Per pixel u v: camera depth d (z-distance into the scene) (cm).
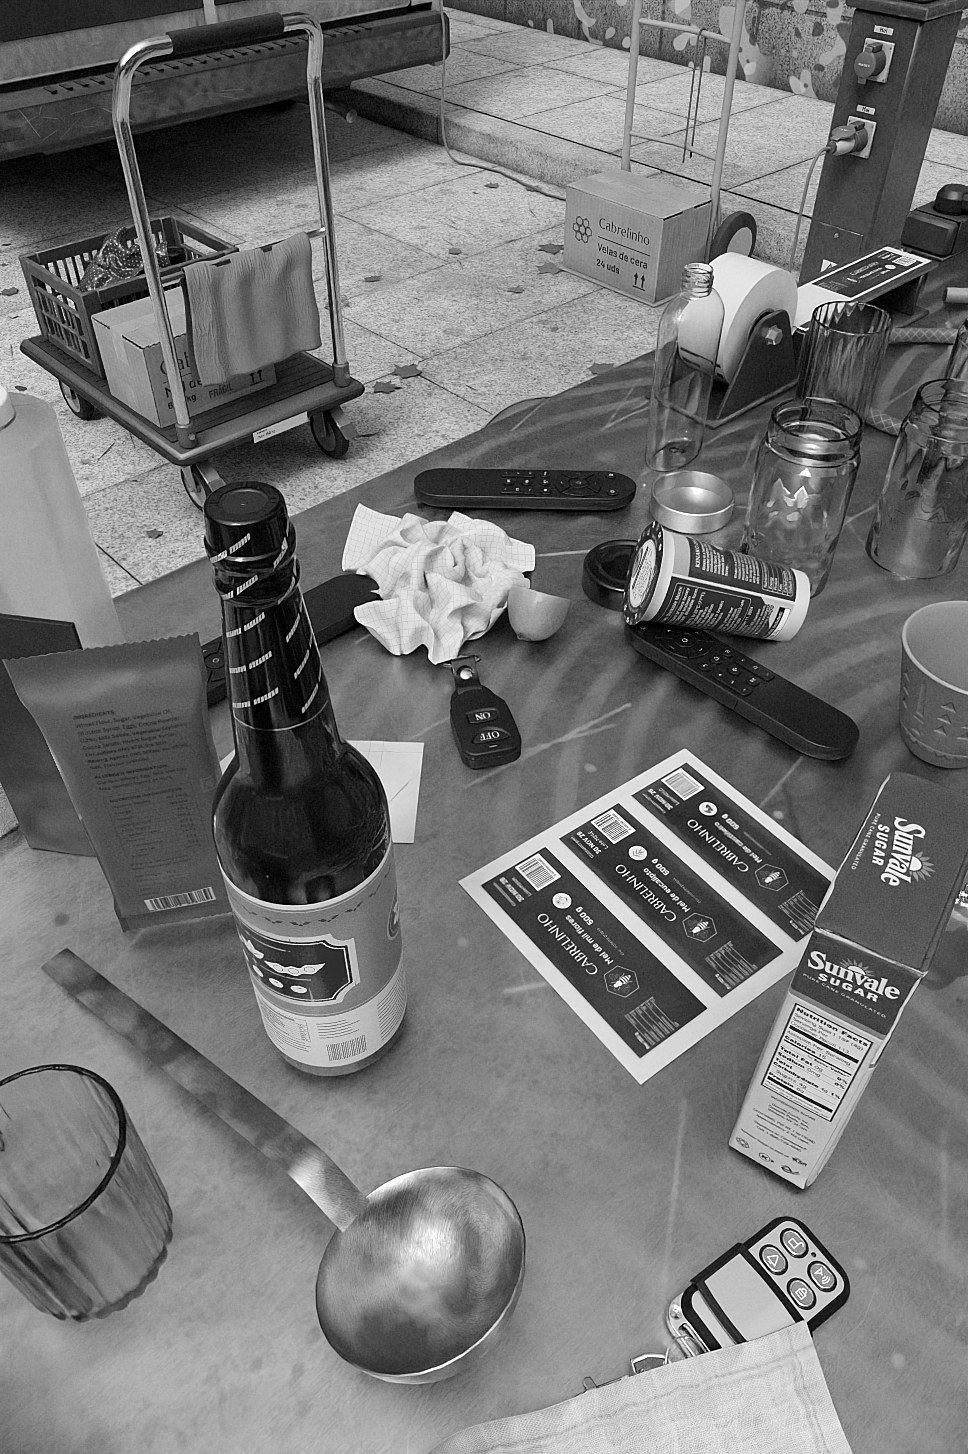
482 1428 39.6
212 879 53.5
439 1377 38.2
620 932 57.0
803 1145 45.3
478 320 309.6
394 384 281.1
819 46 426.3
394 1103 50.4
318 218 367.8
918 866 38.2
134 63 172.0
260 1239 46.0
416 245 350.6
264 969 45.0
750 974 55.2
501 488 85.5
